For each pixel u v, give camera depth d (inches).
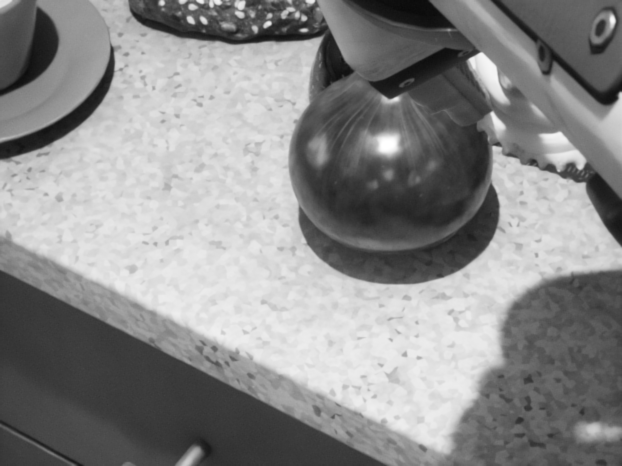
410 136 26.15
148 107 30.57
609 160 6.45
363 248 26.99
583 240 28.12
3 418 34.96
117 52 31.55
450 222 26.63
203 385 29.61
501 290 27.49
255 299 27.55
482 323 27.06
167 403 30.73
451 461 25.58
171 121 30.31
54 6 31.87
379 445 26.41
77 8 31.70
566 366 26.45
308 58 31.26
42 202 29.13
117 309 28.24
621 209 13.51
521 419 25.82
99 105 30.65
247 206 28.90
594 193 14.00
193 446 30.79
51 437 34.29
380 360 26.65
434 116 26.38
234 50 31.48
